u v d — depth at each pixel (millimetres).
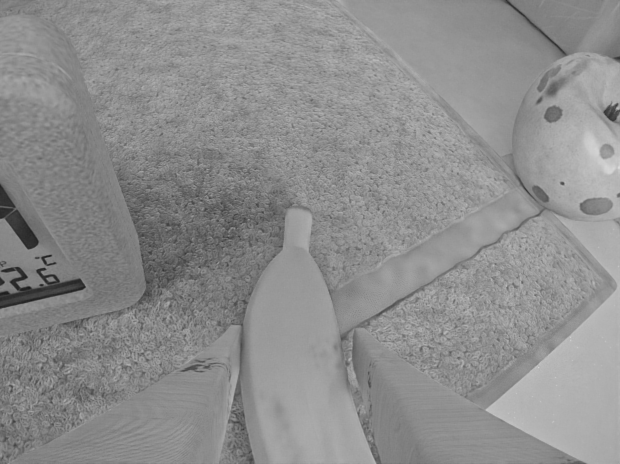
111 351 148
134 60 225
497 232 195
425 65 260
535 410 159
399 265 180
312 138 210
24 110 76
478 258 187
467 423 77
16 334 146
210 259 171
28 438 129
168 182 187
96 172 99
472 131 228
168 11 252
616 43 285
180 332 155
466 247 189
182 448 67
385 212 193
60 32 87
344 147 210
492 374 161
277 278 141
